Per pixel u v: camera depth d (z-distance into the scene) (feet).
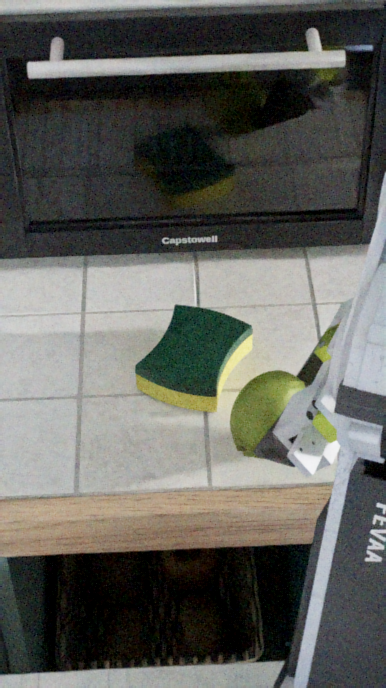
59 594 3.923
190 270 3.520
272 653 4.128
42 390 3.181
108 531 2.916
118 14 2.951
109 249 3.446
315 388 2.644
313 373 3.000
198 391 3.059
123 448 3.030
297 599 4.002
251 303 3.412
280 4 2.980
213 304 3.412
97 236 3.411
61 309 3.409
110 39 2.978
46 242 3.419
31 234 3.397
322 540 1.793
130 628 4.009
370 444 1.624
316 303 3.413
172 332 3.197
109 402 3.145
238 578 4.168
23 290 3.470
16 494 2.932
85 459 3.006
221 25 2.963
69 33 2.962
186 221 3.401
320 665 1.851
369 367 1.591
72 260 3.563
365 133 3.219
